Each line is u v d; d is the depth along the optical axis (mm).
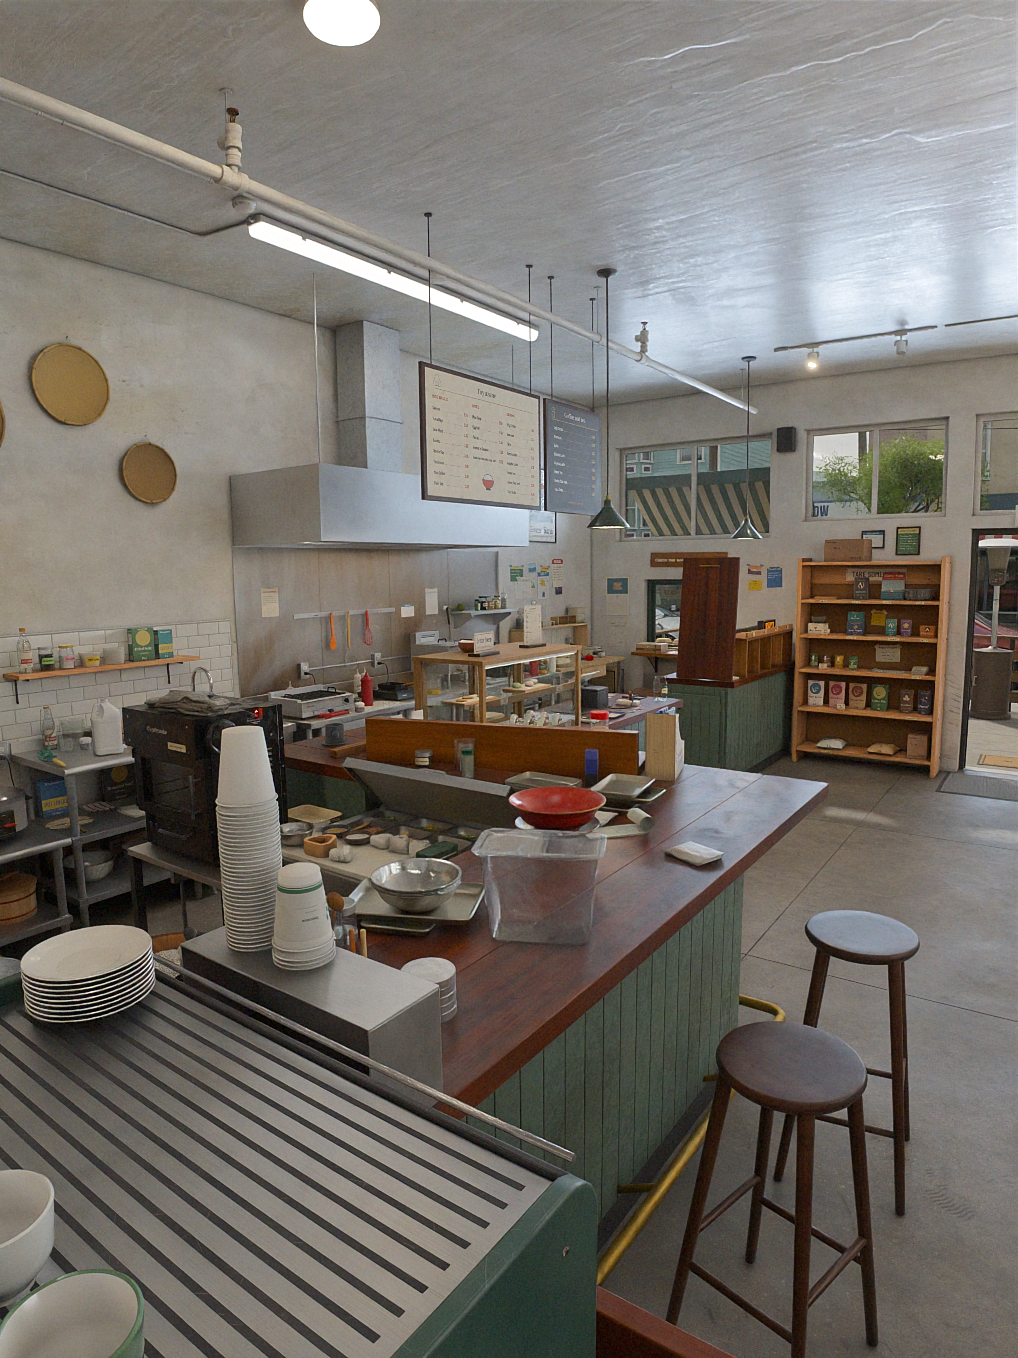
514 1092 1694
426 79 2763
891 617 7219
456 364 6814
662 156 3331
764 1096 1596
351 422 5712
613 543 8782
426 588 6773
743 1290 1966
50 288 4157
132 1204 645
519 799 2242
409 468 6515
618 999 2069
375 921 1746
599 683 8754
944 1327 1825
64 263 4203
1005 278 4706
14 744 4176
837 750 7376
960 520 6807
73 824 3914
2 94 2196
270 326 5323
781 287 4945
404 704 5639
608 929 1698
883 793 6441
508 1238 584
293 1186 670
